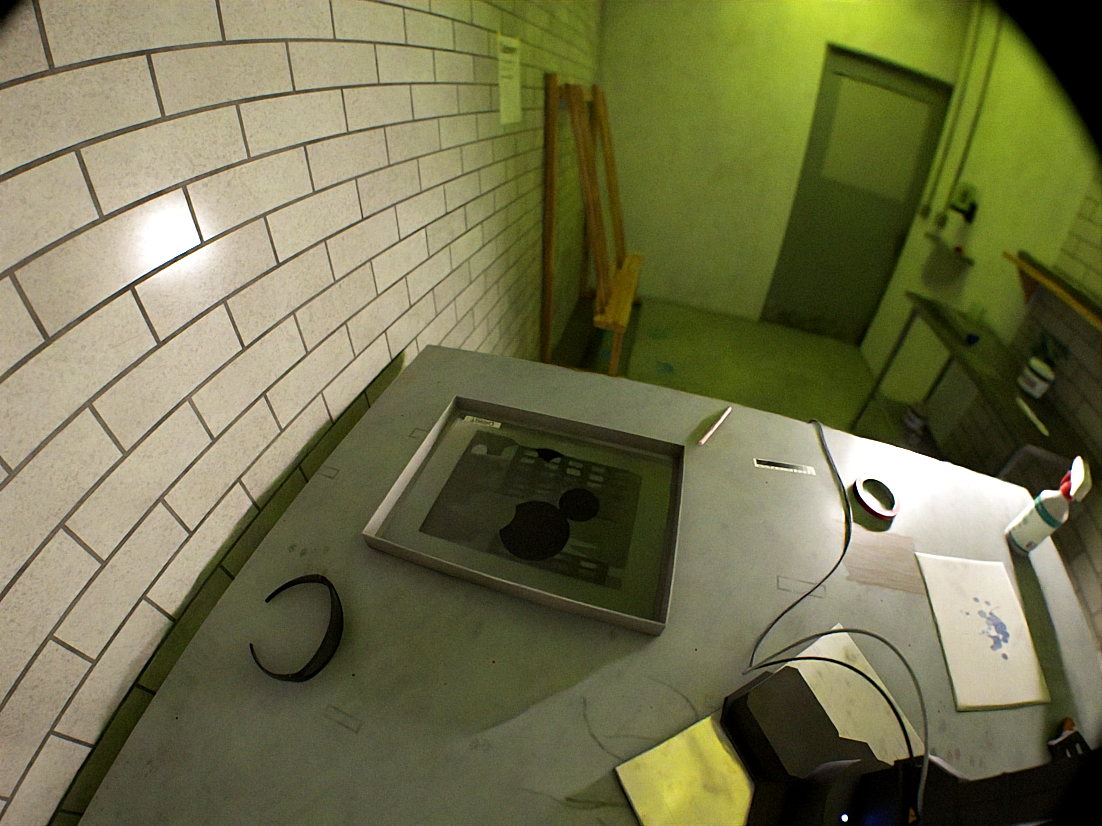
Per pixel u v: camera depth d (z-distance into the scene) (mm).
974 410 1436
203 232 438
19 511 283
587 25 1749
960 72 1204
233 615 516
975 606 447
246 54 377
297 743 403
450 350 974
